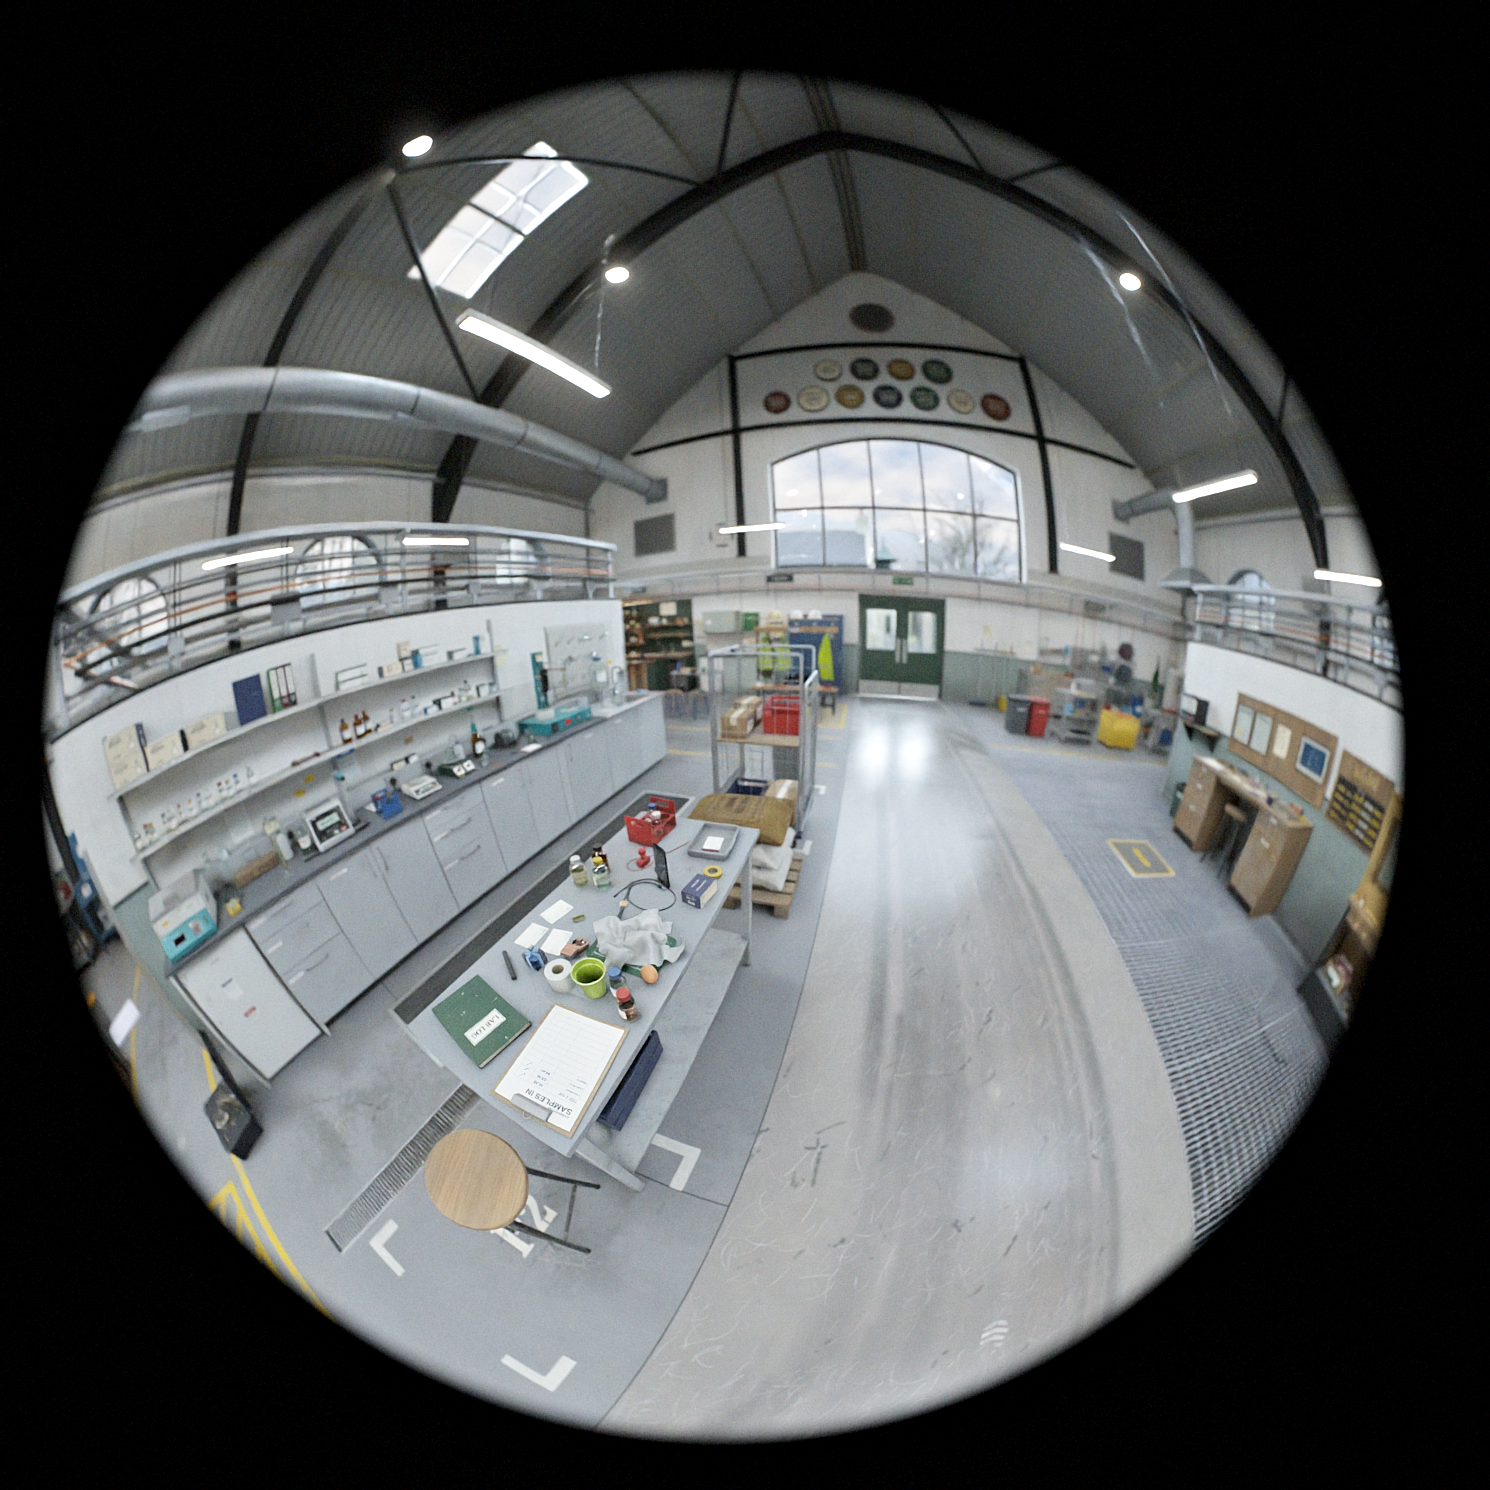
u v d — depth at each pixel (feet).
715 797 8.317
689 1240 1.976
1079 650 19.989
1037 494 17.407
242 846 3.222
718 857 4.796
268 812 3.937
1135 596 16.313
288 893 3.275
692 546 27.950
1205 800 5.625
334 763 5.432
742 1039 4.894
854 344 17.069
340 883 4.301
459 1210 1.074
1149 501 10.662
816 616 20.429
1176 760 8.575
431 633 7.660
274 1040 2.169
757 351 19.518
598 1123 3.039
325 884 4.005
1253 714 4.026
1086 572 17.843
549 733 10.016
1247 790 3.729
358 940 4.469
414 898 5.828
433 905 6.259
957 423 17.347
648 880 4.474
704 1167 2.963
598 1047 2.362
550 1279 1.151
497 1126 3.089
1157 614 15.184
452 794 6.716
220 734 2.639
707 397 22.730
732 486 25.193
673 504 27.134
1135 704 18.095
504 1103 1.762
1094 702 20.594
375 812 5.753
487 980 2.866
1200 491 3.139
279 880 3.291
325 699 4.768
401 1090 3.057
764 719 9.423
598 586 14.348
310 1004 3.140
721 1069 4.406
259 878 3.159
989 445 17.420
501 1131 3.033
